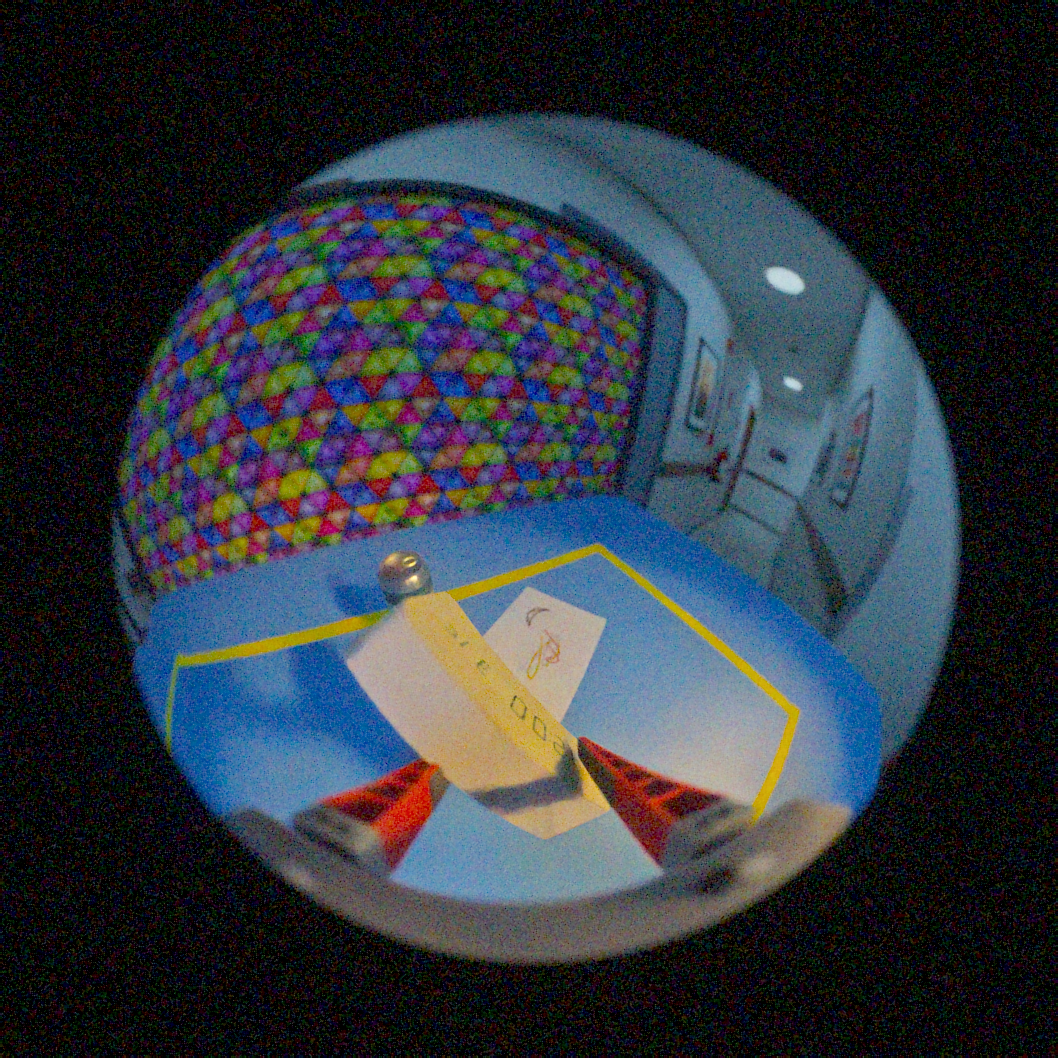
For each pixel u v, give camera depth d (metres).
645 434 1.259
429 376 0.391
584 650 0.325
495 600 0.390
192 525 0.154
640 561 0.536
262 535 0.311
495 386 0.477
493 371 0.454
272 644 0.207
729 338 1.290
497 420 0.525
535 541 0.557
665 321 0.882
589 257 0.354
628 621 0.379
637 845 0.093
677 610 0.407
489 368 0.446
